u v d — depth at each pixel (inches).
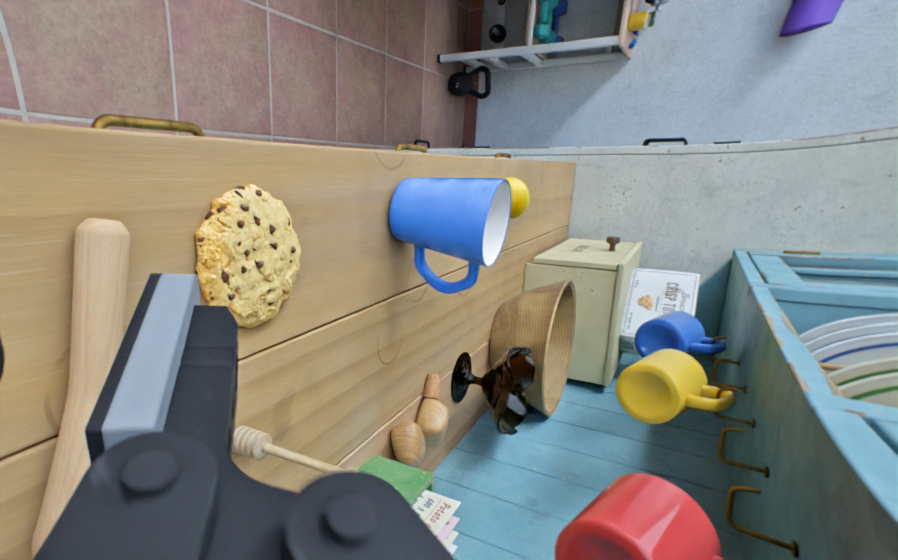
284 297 16.68
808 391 17.88
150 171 12.49
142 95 50.09
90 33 45.49
